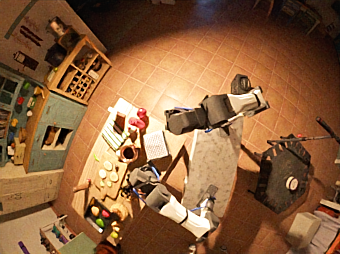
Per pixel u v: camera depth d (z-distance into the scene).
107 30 2.241
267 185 1.210
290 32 1.768
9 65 0.492
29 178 0.990
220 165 0.784
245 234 1.327
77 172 1.763
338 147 1.241
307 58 1.627
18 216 0.688
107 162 0.814
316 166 1.316
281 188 1.172
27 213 0.948
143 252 1.427
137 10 2.261
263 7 1.963
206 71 1.784
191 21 1.998
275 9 1.933
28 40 0.593
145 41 2.009
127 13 2.285
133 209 0.771
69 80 1.350
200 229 0.324
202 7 2.064
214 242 1.366
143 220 1.537
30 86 0.947
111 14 2.388
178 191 1.567
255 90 0.385
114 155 0.846
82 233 1.493
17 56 0.524
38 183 1.192
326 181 1.200
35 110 1.055
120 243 1.485
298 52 1.672
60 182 1.760
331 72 1.485
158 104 1.778
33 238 0.645
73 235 1.393
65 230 1.376
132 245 1.466
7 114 0.618
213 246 1.352
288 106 1.561
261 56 1.738
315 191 1.229
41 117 1.085
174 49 1.907
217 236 1.383
